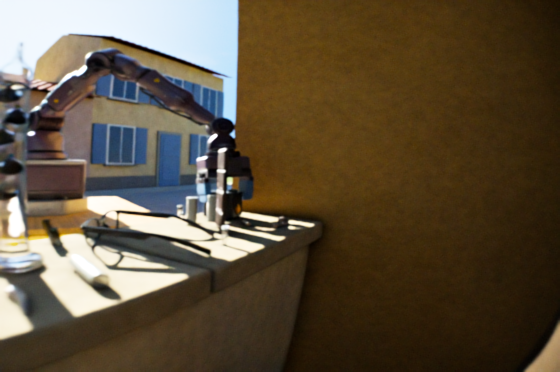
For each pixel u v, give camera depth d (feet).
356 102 1.952
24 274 0.947
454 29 1.492
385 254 1.893
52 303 0.757
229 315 1.418
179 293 0.979
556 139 1.223
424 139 1.722
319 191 2.148
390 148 1.853
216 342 1.360
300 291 2.193
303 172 2.208
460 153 1.598
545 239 1.280
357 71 1.920
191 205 1.867
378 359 1.869
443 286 1.658
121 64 2.014
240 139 2.482
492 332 1.417
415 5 1.601
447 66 1.573
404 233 1.822
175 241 1.245
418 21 1.618
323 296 2.143
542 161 1.292
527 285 1.324
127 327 0.814
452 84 1.575
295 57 2.163
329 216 2.114
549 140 1.252
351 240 2.028
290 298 2.047
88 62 2.031
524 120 1.337
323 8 1.981
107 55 1.987
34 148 2.581
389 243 1.878
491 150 1.482
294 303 2.136
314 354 2.170
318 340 2.156
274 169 2.334
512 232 1.414
